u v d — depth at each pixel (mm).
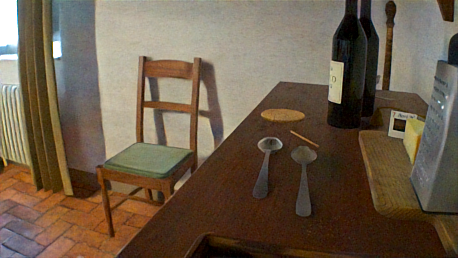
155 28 1890
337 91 713
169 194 1559
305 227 378
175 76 1898
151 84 1988
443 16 758
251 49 1790
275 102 942
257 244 280
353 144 639
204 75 1892
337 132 707
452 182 346
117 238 1764
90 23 1988
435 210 357
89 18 1981
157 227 370
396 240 344
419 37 1127
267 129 718
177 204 422
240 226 380
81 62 2078
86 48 2041
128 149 1841
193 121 1855
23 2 1769
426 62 1028
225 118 1928
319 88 1146
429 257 246
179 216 396
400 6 1487
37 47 1816
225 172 517
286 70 1775
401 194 410
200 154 2027
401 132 615
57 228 1778
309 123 764
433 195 354
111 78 2048
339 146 629
